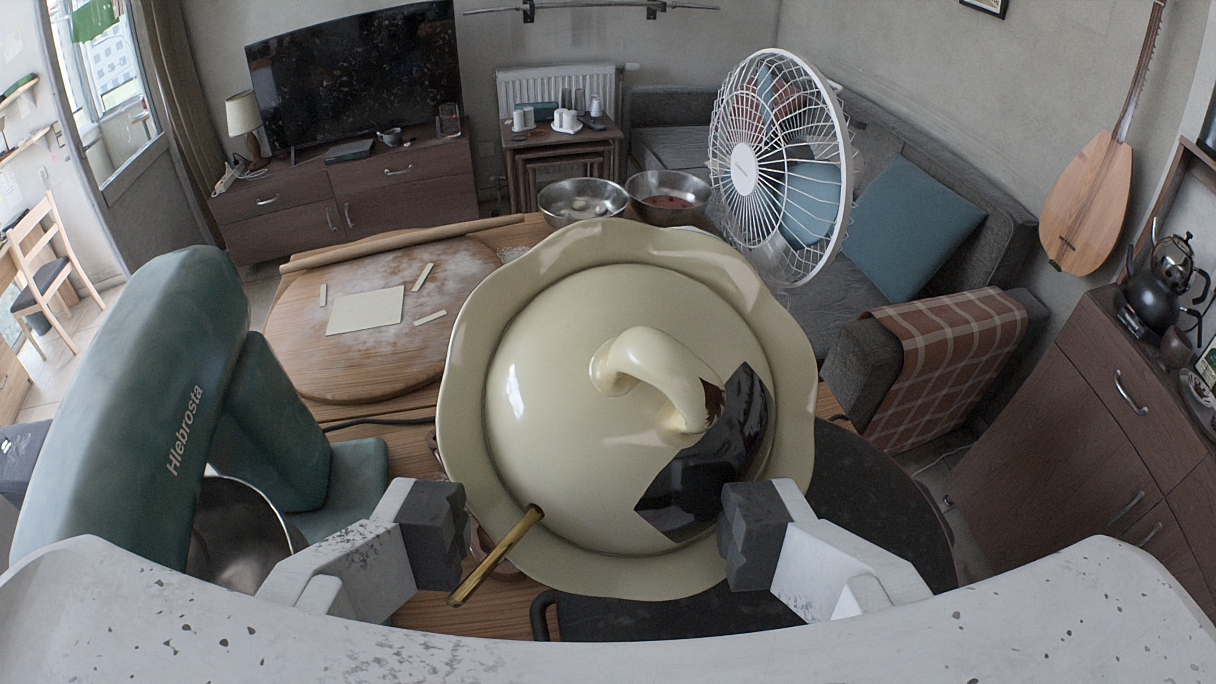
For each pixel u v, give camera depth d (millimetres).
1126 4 525
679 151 2044
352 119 1914
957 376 1069
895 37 1489
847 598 63
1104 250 770
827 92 576
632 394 95
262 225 1916
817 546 76
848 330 1003
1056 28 805
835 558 72
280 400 382
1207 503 371
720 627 321
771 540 83
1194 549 380
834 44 1854
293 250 2056
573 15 2012
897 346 959
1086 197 795
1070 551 50
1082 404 747
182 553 192
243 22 1542
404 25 1699
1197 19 320
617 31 2113
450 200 2133
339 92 1809
